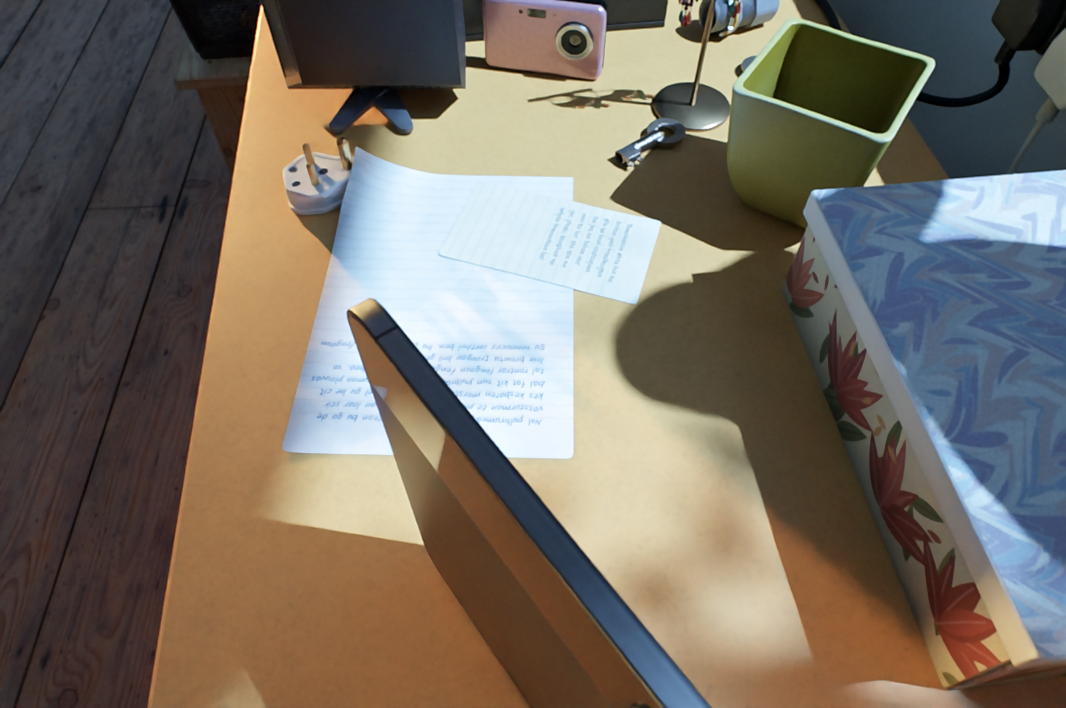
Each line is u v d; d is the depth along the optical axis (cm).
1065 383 30.2
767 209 45.4
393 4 44.7
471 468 15.6
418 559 33.4
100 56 163.5
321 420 37.5
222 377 39.2
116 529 98.9
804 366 39.5
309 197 44.6
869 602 32.2
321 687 30.2
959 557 28.2
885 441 32.8
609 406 38.1
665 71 55.2
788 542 33.8
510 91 53.8
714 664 30.7
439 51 47.3
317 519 34.5
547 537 14.3
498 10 51.5
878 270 33.9
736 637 31.3
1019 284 33.3
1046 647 24.2
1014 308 32.5
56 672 88.4
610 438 37.0
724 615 31.9
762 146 41.0
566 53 52.8
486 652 31.0
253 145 50.3
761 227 45.6
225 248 44.7
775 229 45.5
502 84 54.3
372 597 32.4
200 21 114.2
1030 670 28.0
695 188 47.7
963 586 28.1
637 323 41.2
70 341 117.4
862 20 78.8
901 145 50.2
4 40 167.3
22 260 127.7
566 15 50.7
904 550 32.1
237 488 35.4
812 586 32.6
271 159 49.5
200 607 32.1
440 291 42.6
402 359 16.8
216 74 111.1
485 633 29.8
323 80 49.0
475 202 46.8
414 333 40.8
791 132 39.2
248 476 35.8
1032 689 30.1
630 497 35.1
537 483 35.5
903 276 33.6
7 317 120.3
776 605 32.1
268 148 50.1
